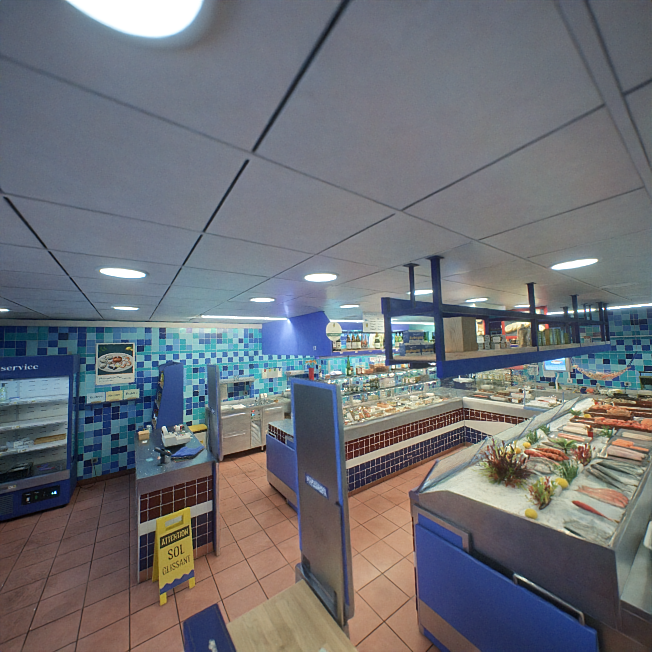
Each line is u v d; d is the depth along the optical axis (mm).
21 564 2648
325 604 1206
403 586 2281
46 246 1334
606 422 2962
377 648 1823
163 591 2206
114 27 431
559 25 457
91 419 4288
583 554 1261
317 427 1286
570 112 635
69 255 1463
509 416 4671
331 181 873
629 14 445
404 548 2701
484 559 1609
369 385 4695
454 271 2050
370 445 3868
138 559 2405
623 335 5354
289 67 512
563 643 1265
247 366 5764
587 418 3226
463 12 435
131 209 1008
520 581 1461
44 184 844
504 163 811
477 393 5396
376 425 3977
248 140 689
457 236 1358
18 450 3496
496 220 1197
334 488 1188
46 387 3969
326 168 808
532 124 667
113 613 2123
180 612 2115
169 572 2264
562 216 1177
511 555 1497
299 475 1436
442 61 510
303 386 1382
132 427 4576
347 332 4251
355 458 3697
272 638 1070
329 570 1233
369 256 1635
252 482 4115
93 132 650
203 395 5237
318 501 1294
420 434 4515
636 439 2483
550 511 1553
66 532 3100
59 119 611
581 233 1376
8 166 758
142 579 2411
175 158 746
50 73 509
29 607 2196
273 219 1123
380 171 830
